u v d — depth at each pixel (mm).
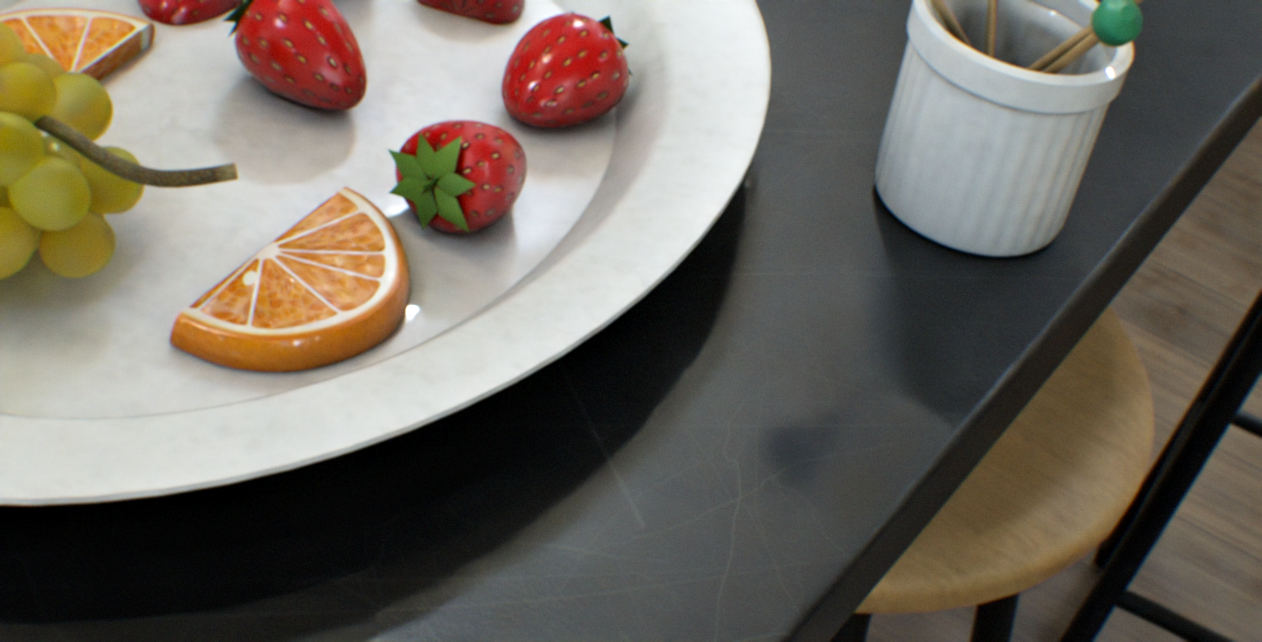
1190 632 1521
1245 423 1729
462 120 548
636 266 528
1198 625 1523
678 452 513
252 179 558
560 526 487
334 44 572
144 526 464
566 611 466
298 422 464
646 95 607
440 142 541
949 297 582
